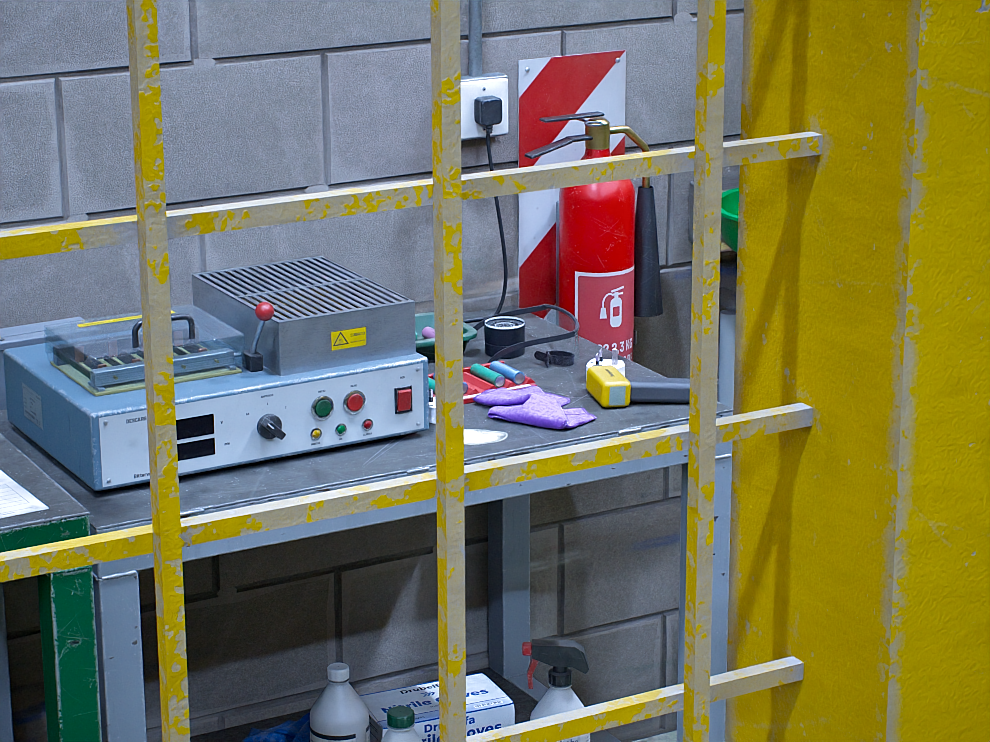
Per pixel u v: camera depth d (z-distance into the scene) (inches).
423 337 140.27
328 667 134.23
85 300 133.91
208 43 133.52
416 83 140.48
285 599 145.23
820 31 16.45
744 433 16.94
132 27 13.87
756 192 17.40
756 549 18.09
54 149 130.76
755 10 17.08
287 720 145.96
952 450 16.60
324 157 139.12
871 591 16.89
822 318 16.92
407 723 128.29
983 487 16.83
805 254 16.98
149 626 141.13
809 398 17.20
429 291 144.51
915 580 16.74
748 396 17.88
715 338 16.43
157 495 14.68
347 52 137.92
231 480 117.37
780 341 17.41
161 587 14.87
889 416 16.40
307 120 137.70
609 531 155.77
